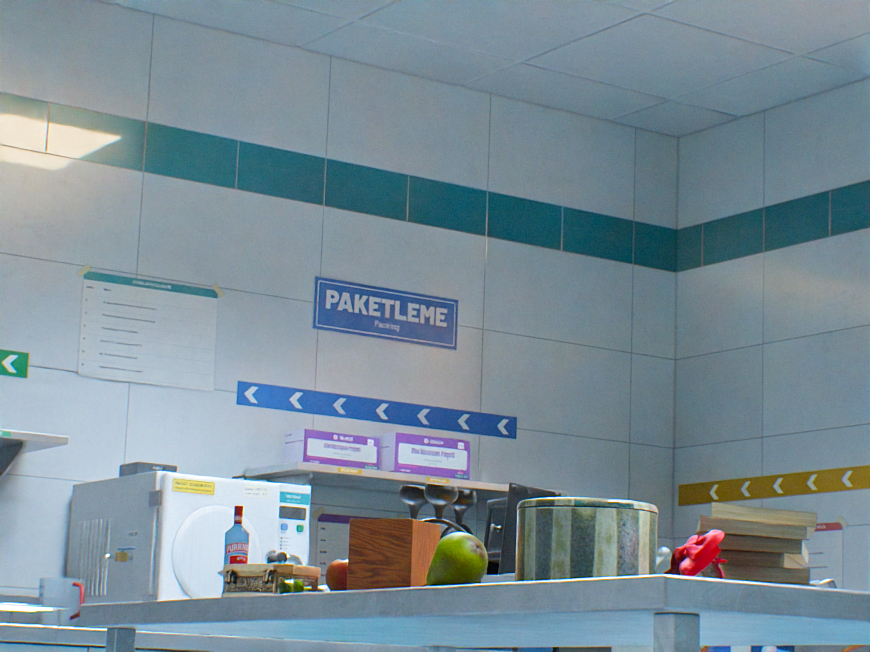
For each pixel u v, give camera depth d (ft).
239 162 20.051
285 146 20.372
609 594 7.986
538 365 21.752
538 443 21.609
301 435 19.085
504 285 21.648
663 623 7.900
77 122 19.136
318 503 20.015
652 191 22.987
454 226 21.391
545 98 22.032
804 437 20.970
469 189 21.567
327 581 10.553
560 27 19.733
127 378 19.039
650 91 21.653
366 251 20.735
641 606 7.817
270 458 19.786
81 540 18.163
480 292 21.460
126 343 19.093
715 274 22.464
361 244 20.714
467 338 21.285
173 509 16.972
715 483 21.987
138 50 19.600
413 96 21.330
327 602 9.715
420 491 11.506
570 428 21.874
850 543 20.233
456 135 21.570
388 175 21.015
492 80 21.469
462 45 20.372
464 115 21.665
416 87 21.367
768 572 8.919
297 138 20.463
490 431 21.277
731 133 22.566
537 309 21.849
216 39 20.099
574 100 22.066
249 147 20.138
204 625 11.020
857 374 20.471
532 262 21.899
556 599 8.259
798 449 21.018
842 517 20.372
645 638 10.631
